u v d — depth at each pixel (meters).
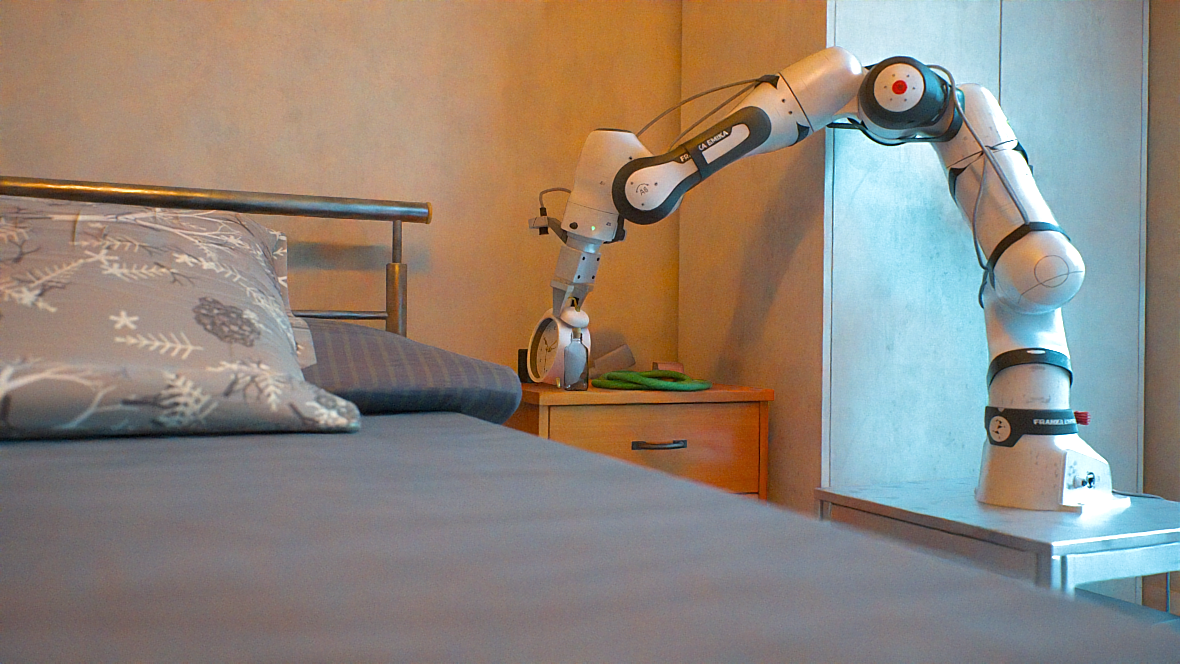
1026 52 1.806
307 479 0.743
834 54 1.483
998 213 1.409
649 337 2.112
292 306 1.824
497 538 0.538
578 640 0.361
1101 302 1.884
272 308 1.292
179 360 1.072
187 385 0.995
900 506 1.405
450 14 1.938
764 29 1.806
